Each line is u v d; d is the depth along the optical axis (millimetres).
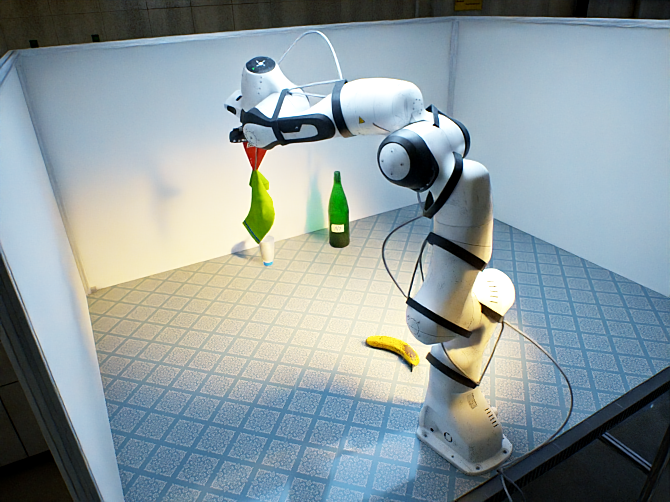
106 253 1735
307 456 1080
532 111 1852
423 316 921
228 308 1624
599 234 1733
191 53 1616
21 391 1921
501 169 2067
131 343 1474
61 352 733
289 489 1007
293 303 1634
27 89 1414
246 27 2402
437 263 935
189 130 1712
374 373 1312
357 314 1561
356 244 2005
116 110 1572
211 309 1622
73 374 795
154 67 1578
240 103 1225
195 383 1306
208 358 1397
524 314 1520
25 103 1394
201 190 1818
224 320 1563
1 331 424
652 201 1535
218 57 1664
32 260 706
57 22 2038
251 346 1438
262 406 1221
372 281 1739
